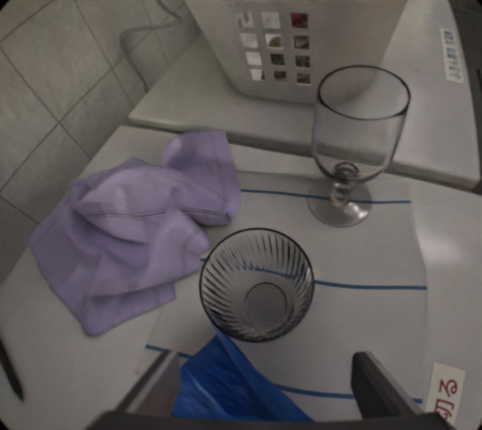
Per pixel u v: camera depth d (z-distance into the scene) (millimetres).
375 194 309
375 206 301
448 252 261
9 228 384
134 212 308
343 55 313
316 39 301
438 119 353
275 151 405
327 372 228
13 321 303
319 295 263
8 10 283
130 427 62
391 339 231
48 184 431
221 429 63
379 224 289
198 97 465
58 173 443
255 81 401
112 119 520
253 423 64
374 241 281
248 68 382
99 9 419
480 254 253
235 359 192
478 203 281
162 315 278
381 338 233
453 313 232
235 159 375
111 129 524
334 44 300
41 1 325
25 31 323
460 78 390
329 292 263
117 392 246
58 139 427
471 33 1870
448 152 323
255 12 295
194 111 447
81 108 451
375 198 306
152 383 99
